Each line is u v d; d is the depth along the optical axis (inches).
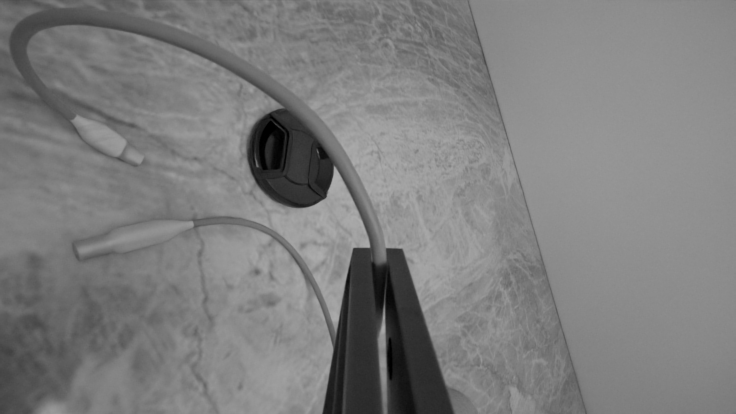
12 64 5.62
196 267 7.26
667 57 15.02
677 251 17.64
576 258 20.59
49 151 5.82
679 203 16.81
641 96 16.02
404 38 13.74
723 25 13.77
